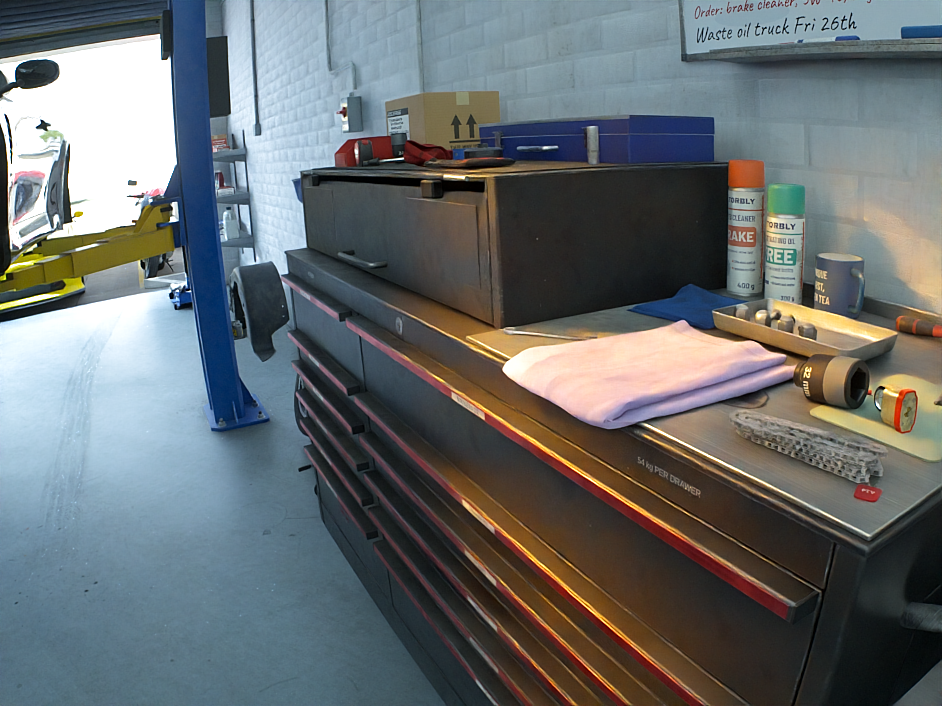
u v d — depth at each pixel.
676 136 1.196
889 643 0.549
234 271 4.998
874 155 1.017
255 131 5.318
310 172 1.851
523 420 0.893
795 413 0.687
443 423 1.158
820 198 1.142
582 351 0.885
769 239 1.087
